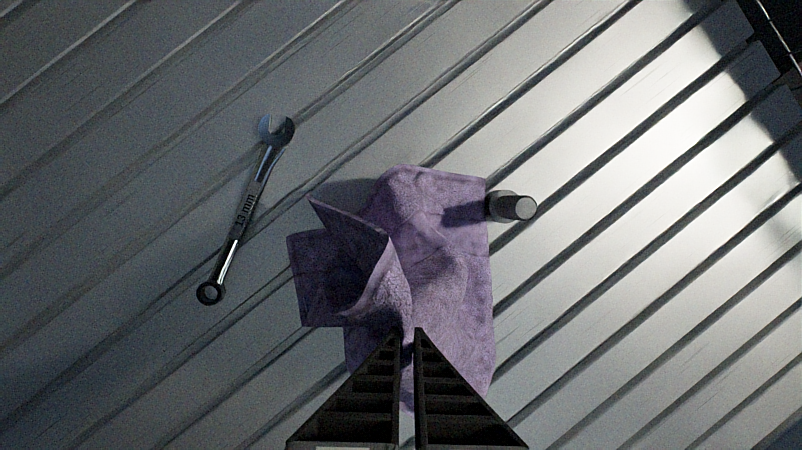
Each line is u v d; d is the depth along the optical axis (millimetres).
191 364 330
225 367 333
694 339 372
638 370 369
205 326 328
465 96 333
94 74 304
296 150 323
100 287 318
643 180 354
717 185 361
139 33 305
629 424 373
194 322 327
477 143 337
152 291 322
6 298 312
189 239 321
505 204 296
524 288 361
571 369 376
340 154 328
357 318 197
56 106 304
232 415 337
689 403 377
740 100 357
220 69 313
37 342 317
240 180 321
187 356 341
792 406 389
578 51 339
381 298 183
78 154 308
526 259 350
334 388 343
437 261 268
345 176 329
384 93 326
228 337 331
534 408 364
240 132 318
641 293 363
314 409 343
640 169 353
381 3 320
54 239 313
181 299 325
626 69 356
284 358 337
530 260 350
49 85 302
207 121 315
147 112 310
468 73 331
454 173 315
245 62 314
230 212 323
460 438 142
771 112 360
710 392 379
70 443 338
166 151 325
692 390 383
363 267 234
